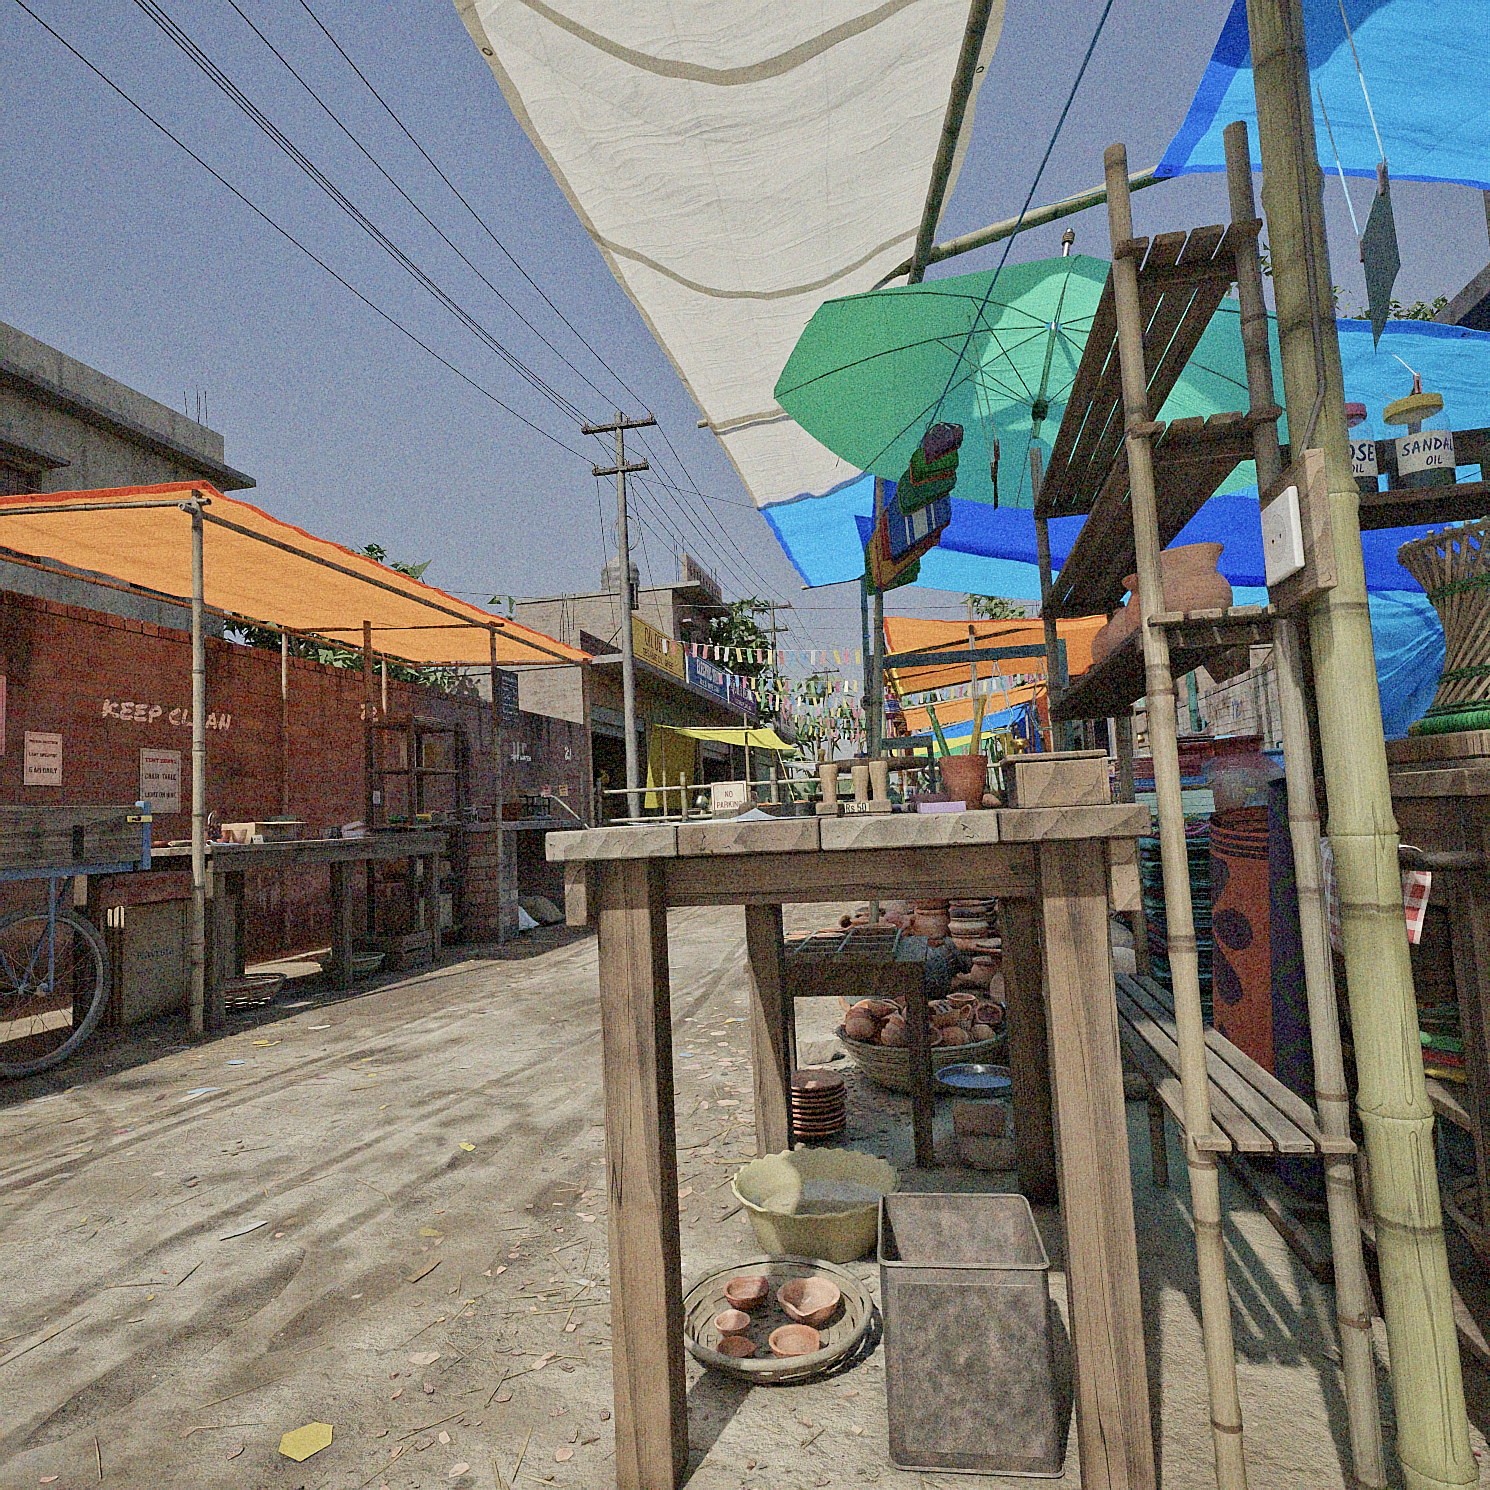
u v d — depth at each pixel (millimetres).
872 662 6062
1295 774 977
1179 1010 987
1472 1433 1085
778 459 4363
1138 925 1855
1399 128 2067
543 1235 1736
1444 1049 1147
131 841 3485
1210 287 1125
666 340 3193
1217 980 1989
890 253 2955
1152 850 2684
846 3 1957
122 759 5410
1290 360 951
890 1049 2394
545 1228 1766
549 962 5235
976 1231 1265
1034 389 3113
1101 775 956
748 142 2258
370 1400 1254
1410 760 1137
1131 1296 957
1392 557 4413
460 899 6281
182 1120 2587
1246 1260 1513
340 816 7340
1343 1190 938
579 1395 1244
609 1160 1081
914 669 9193
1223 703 9431
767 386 3632
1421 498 1318
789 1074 1927
